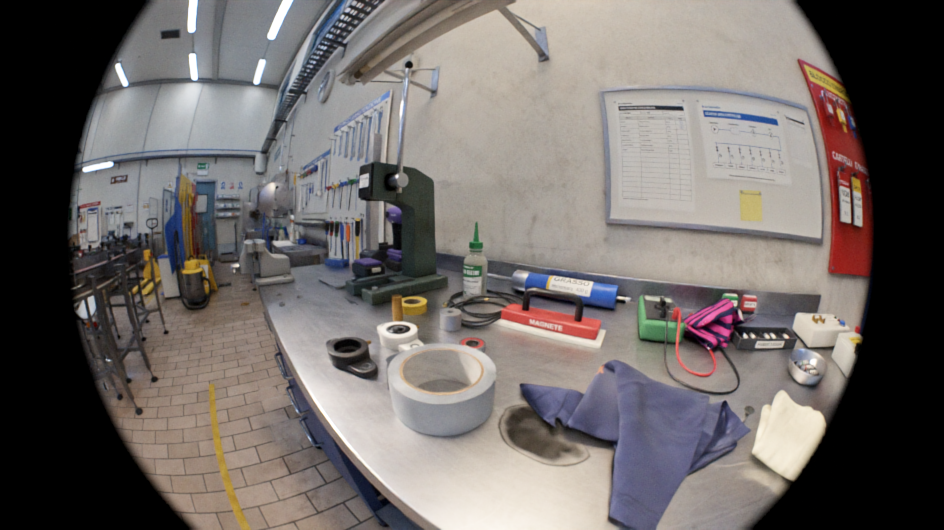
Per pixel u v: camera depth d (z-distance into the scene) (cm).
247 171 471.3
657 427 13.9
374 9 125.4
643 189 51.8
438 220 96.9
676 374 22.7
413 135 104.1
